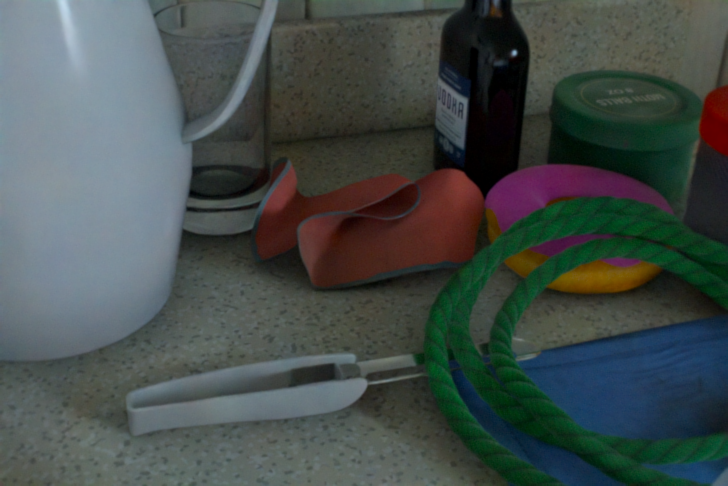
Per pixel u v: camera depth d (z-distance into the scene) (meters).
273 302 0.530
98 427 0.444
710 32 0.778
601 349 0.498
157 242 0.479
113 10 0.431
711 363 0.491
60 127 0.421
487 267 0.506
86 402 0.458
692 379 0.481
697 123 0.612
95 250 0.449
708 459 0.429
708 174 0.524
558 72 0.732
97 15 0.424
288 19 0.670
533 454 0.433
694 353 0.497
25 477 0.416
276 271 0.555
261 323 0.514
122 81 0.437
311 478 0.421
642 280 0.537
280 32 0.653
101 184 0.436
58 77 0.416
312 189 0.637
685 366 0.489
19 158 0.418
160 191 0.463
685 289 0.550
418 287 0.545
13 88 0.410
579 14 0.714
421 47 0.689
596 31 0.725
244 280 0.547
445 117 0.627
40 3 0.407
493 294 0.542
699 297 0.544
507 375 0.446
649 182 0.616
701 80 0.797
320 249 0.566
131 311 0.489
